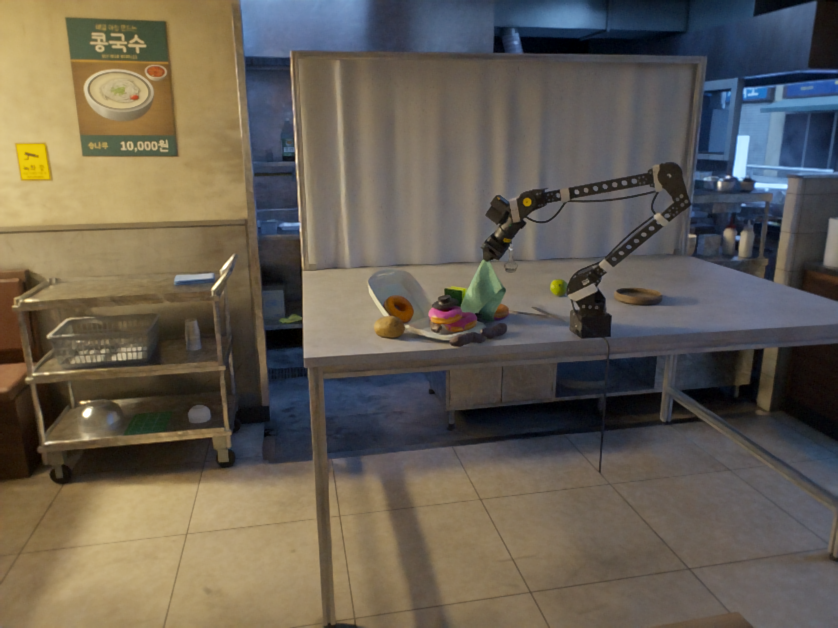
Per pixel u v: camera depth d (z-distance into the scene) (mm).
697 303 2339
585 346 1942
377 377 4197
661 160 3166
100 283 3078
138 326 3298
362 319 2166
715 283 2647
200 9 2990
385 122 2886
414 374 4245
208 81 3074
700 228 3845
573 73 2977
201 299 2813
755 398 3758
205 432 2971
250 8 3933
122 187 3119
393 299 2091
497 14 5313
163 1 2952
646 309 2264
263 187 5059
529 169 3058
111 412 3017
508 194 3069
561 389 3609
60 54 2926
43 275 3147
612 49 6943
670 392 3409
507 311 2150
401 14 4111
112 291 2917
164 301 2784
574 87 2994
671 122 3129
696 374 3635
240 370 3462
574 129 3046
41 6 2864
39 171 3029
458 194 3040
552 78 2970
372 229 2991
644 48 6041
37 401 2799
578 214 3159
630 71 3015
